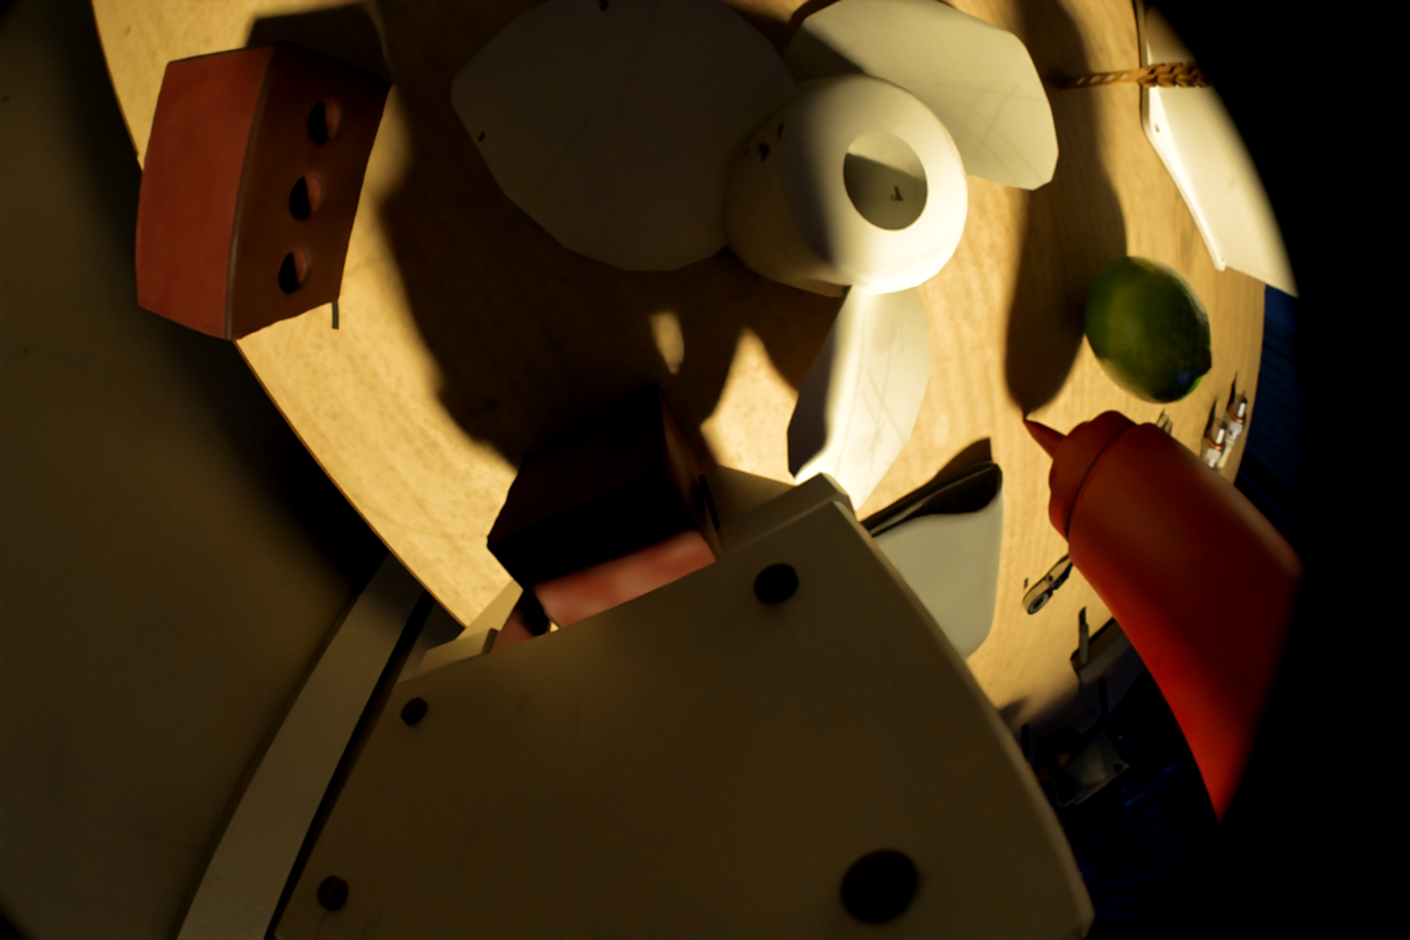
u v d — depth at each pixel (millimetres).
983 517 115
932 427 126
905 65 56
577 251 107
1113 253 71
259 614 149
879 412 98
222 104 56
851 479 107
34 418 77
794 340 121
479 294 127
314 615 174
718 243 104
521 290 125
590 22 56
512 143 83
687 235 99
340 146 91
